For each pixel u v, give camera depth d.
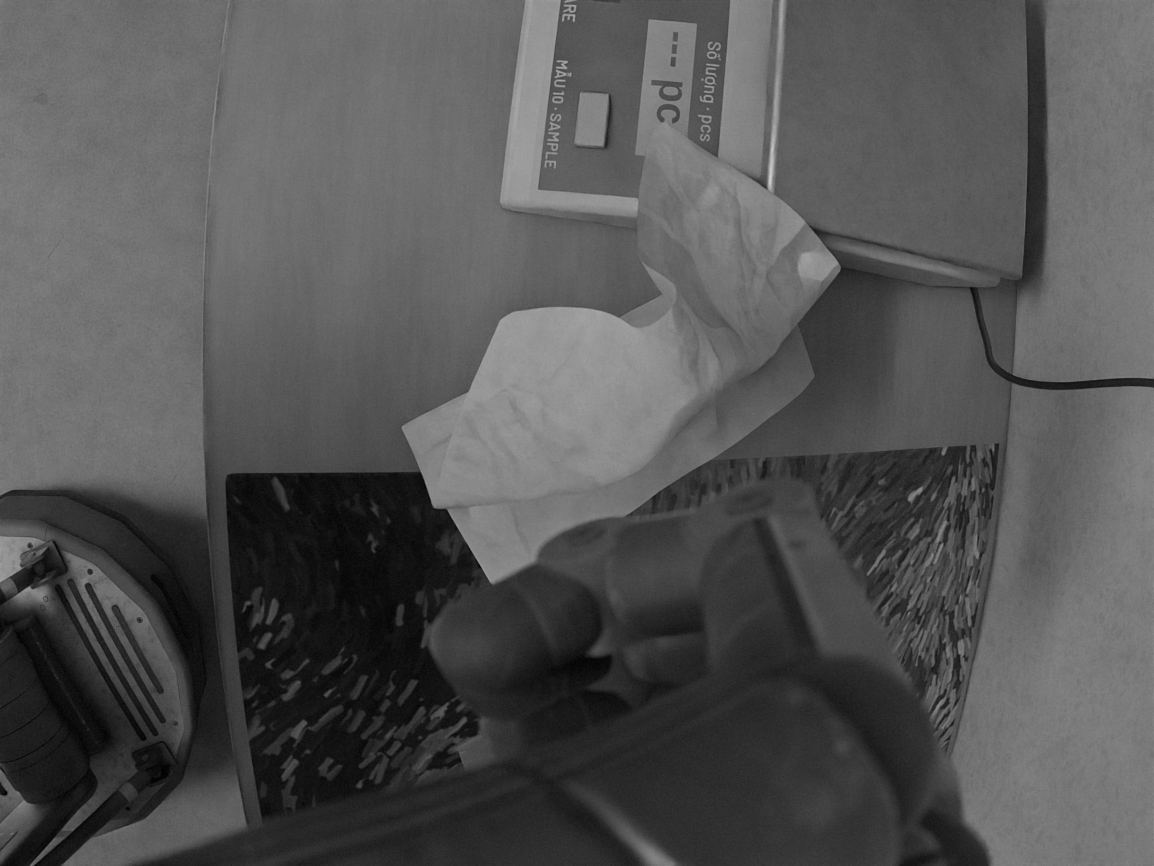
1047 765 0.556
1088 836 0.504
